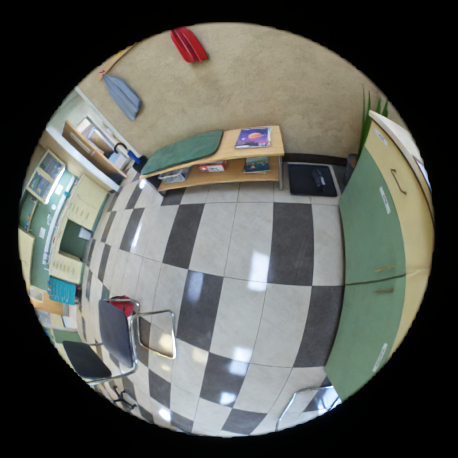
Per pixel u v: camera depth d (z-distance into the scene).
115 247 1.539
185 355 0.763
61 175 1.298
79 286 1.639
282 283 0.806
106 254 1.581
